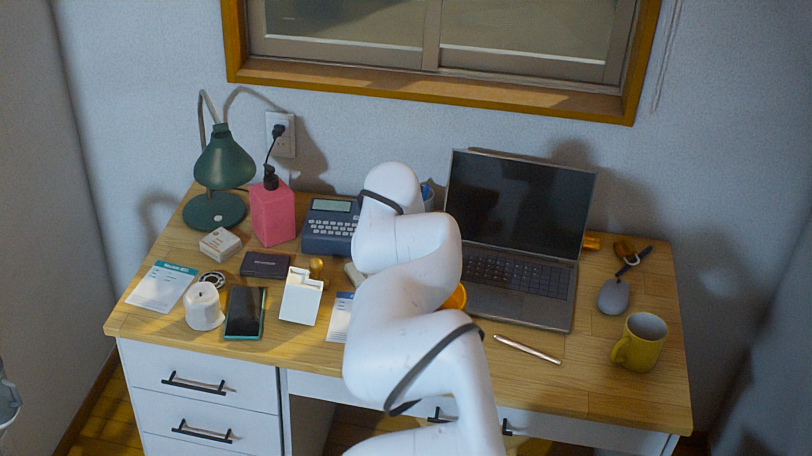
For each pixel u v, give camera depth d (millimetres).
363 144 1877
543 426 1499
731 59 1508
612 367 1512
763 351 1822
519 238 1742
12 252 1871
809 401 1513
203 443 1838
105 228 2284
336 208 1842
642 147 1683
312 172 1967
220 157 1578
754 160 1623
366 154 1892
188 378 1700
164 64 1888
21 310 1945
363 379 820
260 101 1880
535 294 1657
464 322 810
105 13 1843
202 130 1836
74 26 1888
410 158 1865
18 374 1970
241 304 1679
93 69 1951
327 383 1588
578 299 1660
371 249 1044
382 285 909
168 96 1942
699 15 1476
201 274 1747
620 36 1664
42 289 2029
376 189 1074
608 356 1534
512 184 1704
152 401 1789
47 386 2121
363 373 818
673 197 1734
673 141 1653
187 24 1804
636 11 1603
